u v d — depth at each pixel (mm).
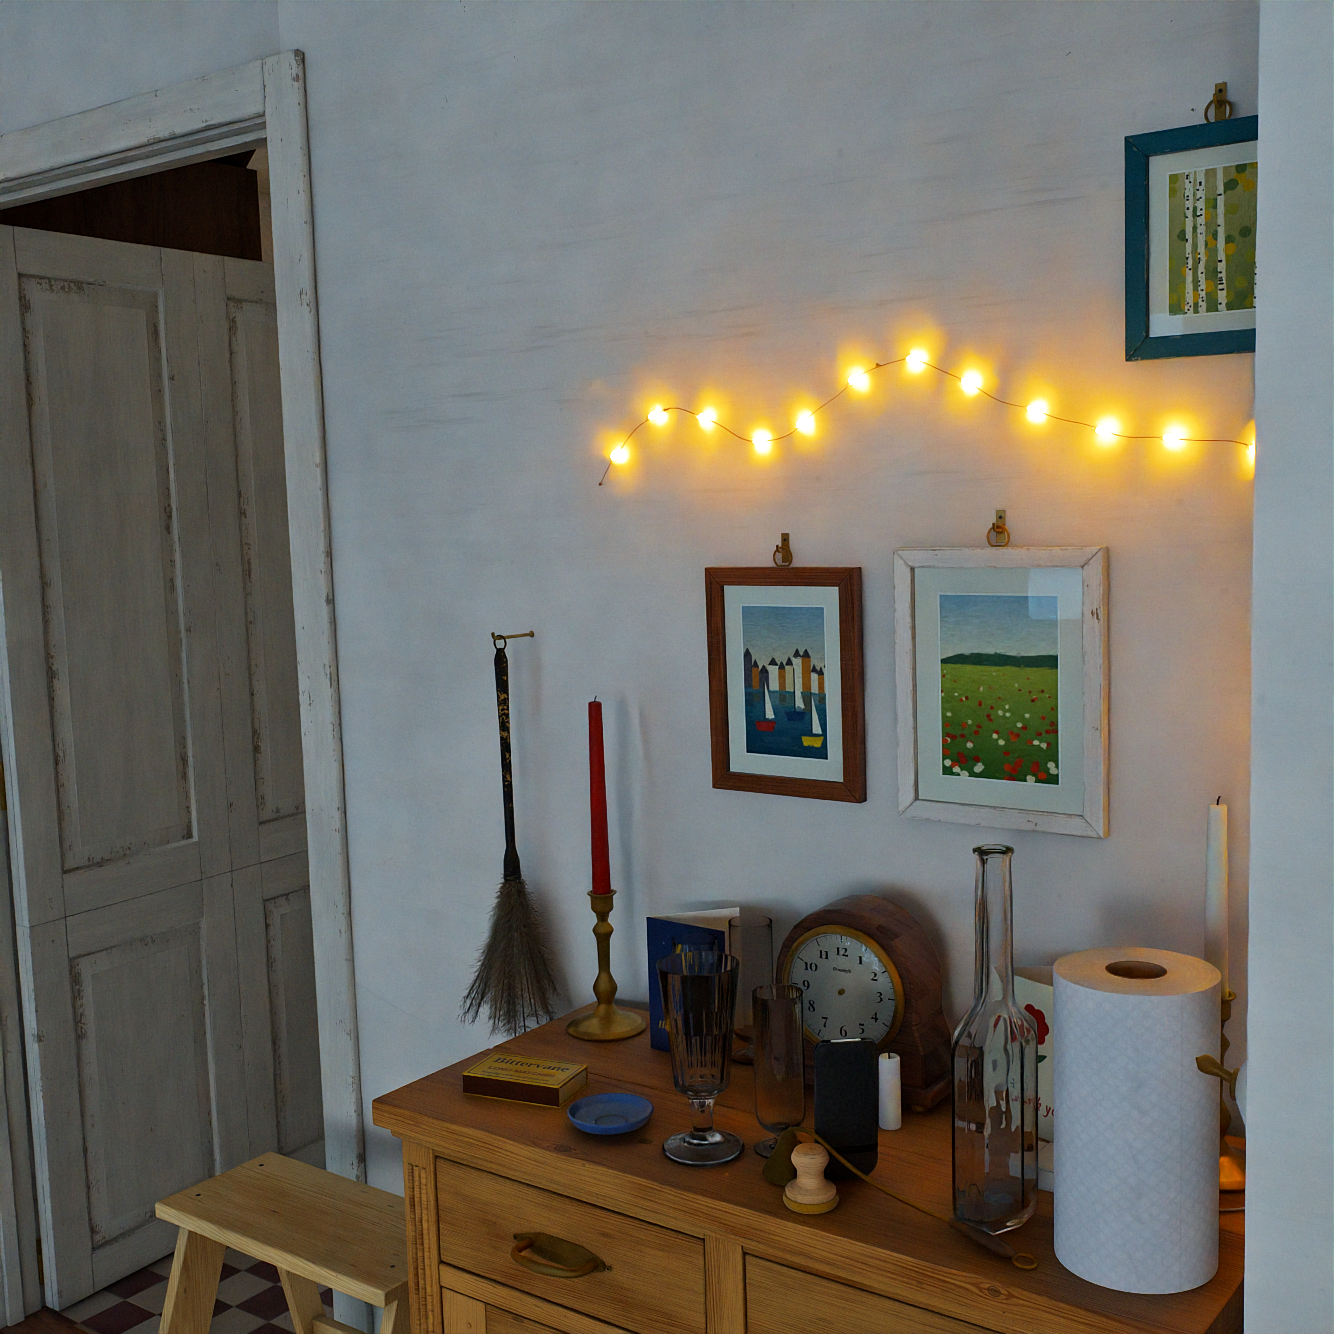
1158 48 1395
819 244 1619
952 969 1620
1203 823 1448
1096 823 1492
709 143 1684
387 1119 1576
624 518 1808
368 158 1988
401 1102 1579
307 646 2135
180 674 3131
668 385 1751
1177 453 1425
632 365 1778
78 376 2902
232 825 3249
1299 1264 839
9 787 2838
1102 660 1470
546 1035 1764
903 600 1585
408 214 1957
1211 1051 1158
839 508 1639
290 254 2069
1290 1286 843
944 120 1523
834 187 1601
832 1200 1311
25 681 2830
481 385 1916
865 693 1645
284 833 3372
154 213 3160
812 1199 1305
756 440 1678
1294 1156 834
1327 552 791
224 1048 3253
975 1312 1212
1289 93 778
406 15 1923
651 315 1754
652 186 1734
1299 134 777
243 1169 2000
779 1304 1337
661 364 1754
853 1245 1258
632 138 1743
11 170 2421
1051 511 1502
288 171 2054
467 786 2006
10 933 2875
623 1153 1440
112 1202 3033
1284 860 820
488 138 1867
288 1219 1855
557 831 1923
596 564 1840
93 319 2924
